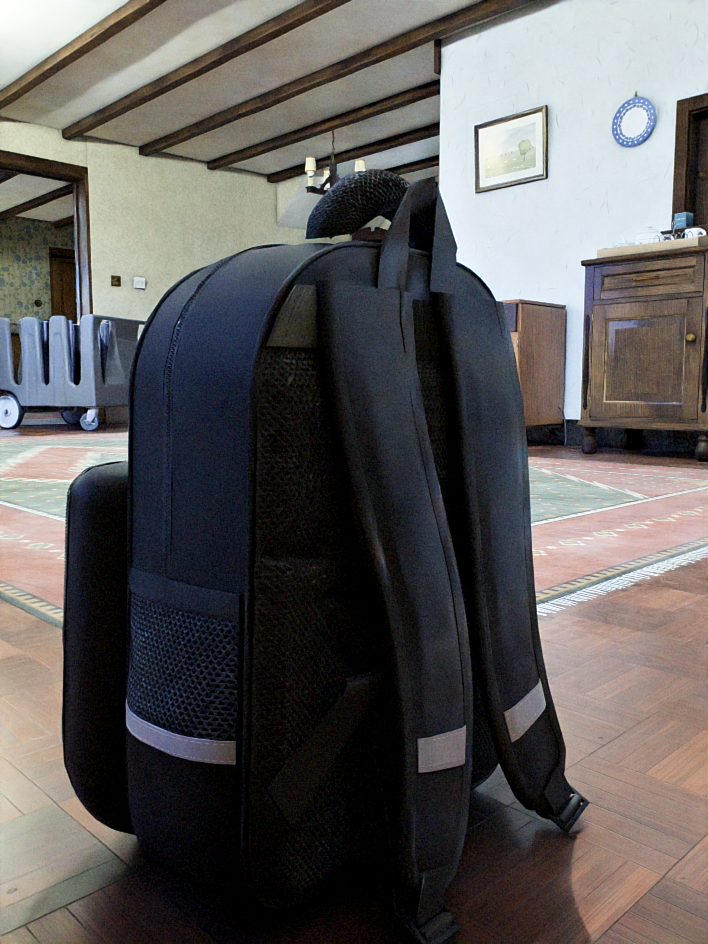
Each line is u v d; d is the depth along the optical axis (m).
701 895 0.470
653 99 3.708
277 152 6.742
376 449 0.425
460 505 0.520
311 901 0.465
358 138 6.362
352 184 0.451
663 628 0.992
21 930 0.440
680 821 0.550
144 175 6.640
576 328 4.081
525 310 3.824
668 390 3.293
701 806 0.570
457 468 0.516
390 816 0.443
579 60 3.957
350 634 0.448
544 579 1.223
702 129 3.644
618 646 0.923
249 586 0.399
